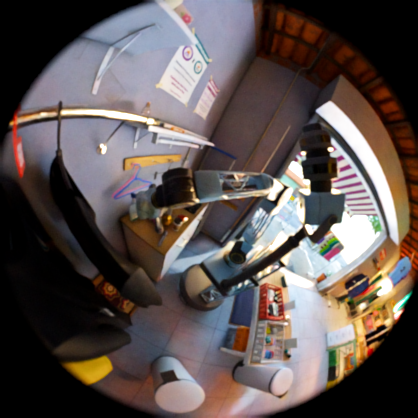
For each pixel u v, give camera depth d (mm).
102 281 538
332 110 444
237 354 459
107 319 148
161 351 471
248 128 1126
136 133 426
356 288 960
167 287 1080
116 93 204
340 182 1619
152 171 741
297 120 868
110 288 541
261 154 1223
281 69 575
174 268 1319
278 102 845
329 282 1650
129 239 756
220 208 1754
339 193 179
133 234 679
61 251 241
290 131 967
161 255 658
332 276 1667
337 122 516
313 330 862
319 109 572
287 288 1067
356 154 623
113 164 413
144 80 247
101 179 387
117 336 99
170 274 1229
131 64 145
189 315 905
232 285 534
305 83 563
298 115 832
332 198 191
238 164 1375
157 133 416
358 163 652
